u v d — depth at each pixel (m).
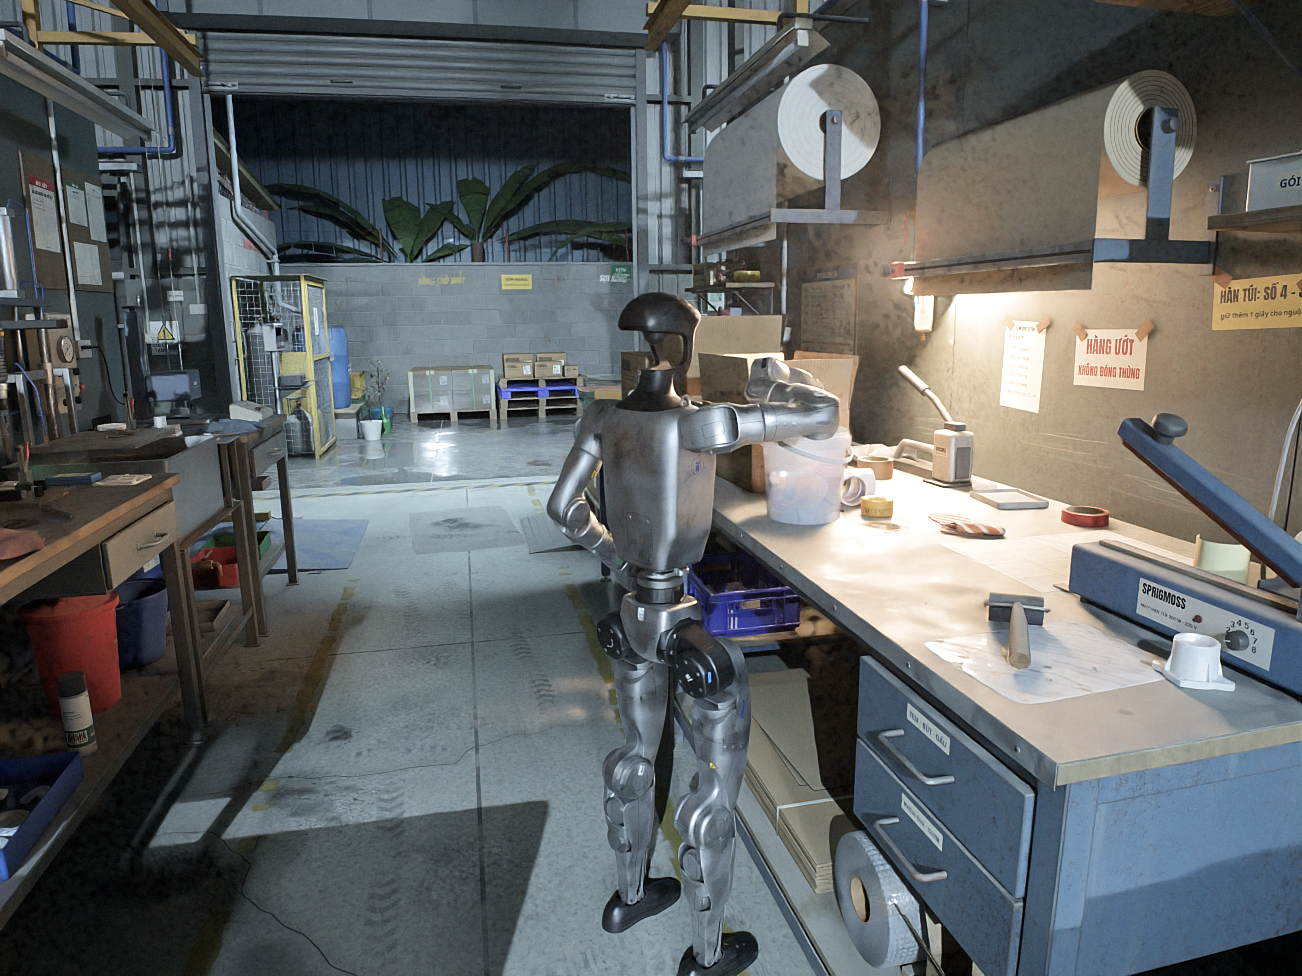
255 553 3.367
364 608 3.762
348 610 3.738
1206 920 0.944
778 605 2.743
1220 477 1.462
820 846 1.649
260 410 3.813
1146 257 1.421
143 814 2.172
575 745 2.531
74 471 2.464
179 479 2.624
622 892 1.779
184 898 1.848
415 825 2.130
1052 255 1.499
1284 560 0.921
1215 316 1.449
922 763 1.055
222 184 7.620
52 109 3.169
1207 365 1.475
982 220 1.740
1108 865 0.891
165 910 1.808
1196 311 1.491
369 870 1.952
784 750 2.003
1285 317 1.319
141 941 1.712
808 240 3.163
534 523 5.240
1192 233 1.488
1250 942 0.970
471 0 5.606
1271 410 1.357
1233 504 0.987
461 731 2.624
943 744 1.003
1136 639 1.077
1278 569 0.938
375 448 8.502
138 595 2.836
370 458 7.886
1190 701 0.900
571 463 1.570
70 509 1.976
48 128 3.176
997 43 1.993
